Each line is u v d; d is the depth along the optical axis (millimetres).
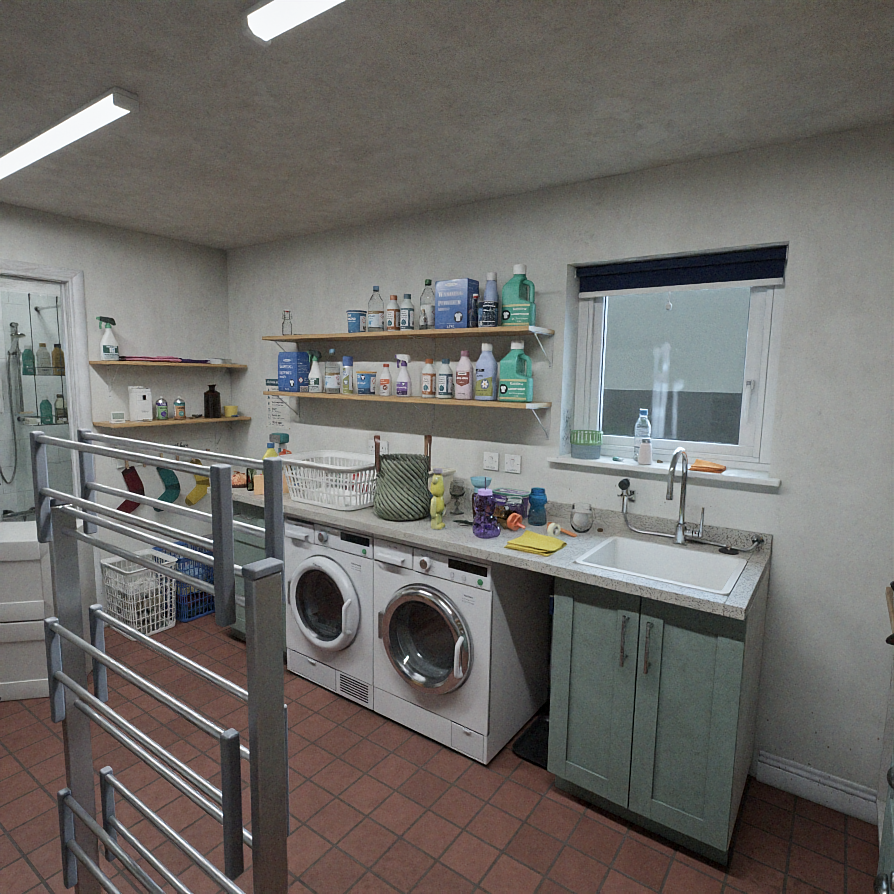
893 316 1815
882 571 1892
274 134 1943
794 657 2067
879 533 1888
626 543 2209
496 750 2261
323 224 3107
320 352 3197
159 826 1047
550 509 2568
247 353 3783
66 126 1830
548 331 2440
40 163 2255
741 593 1676
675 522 2253
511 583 2244
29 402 4263
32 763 2191
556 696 1996
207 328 3748
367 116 1795
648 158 2099
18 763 2190
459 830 1903
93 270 3162
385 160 2162
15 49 1451
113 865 1746
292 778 2134
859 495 1910
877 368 1850
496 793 2075
